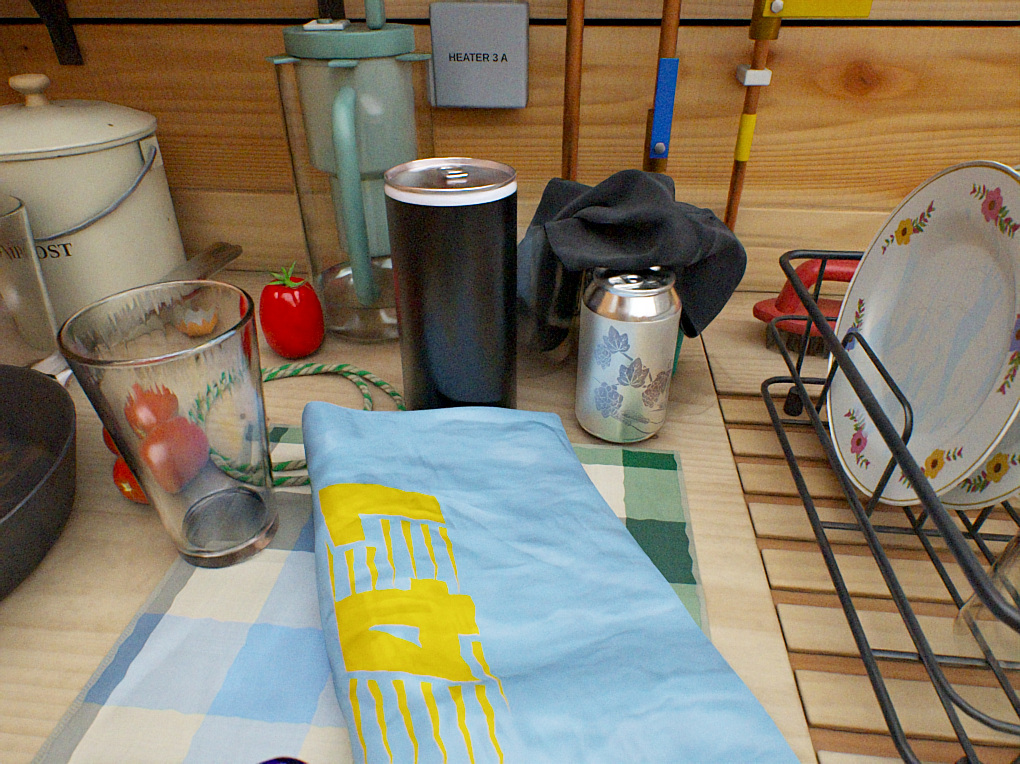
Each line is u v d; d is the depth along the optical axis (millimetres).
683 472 452
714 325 632
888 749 298
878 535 401
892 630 345
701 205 654
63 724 304
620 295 416
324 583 333
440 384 448
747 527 408
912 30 573
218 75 657
